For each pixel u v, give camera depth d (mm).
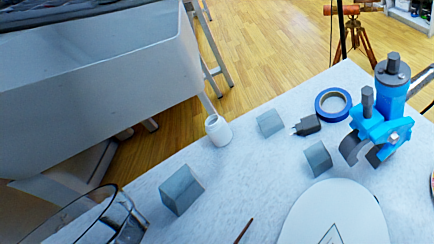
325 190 386
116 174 1103
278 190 419
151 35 1126
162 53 766
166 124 1312
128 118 777
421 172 439
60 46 946
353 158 376
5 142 642
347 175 442
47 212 916
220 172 451
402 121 399
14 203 855
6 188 848
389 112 378
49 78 624
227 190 422
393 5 2511
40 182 729
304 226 342
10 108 616
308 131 527
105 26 1007
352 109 400
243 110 1409
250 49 2045
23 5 962
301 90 678
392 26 2322
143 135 1260
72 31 957
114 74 698
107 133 758
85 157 1068
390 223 367
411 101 1449
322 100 627
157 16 1122
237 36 2252
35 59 857
